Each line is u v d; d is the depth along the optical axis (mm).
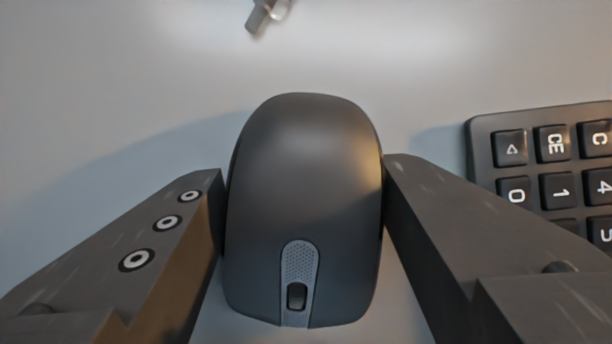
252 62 130
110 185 133
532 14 129
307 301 110
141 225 86
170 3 129
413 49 130
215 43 130
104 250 77
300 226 95
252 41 130
